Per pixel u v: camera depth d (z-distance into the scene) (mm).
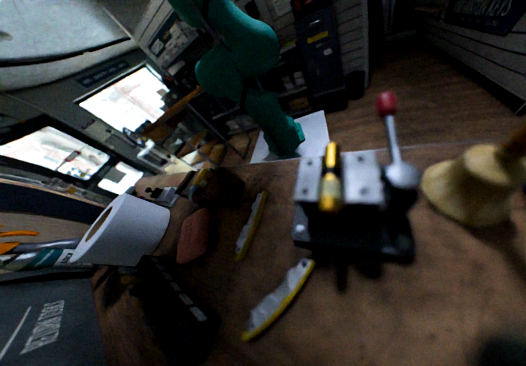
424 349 80
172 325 129
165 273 197
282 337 117
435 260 107
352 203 100
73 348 167
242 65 305
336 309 116
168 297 152
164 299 152
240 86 346
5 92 1591
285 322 124
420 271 108
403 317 95
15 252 268
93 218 551
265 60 312
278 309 125
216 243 216
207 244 211
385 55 2183
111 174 2569
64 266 278
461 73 1263
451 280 95
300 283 132
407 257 117
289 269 152
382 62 2066
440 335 81
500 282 81
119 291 241
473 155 95
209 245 220
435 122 1073
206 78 313
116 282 262
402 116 1258
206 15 219
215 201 225
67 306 222
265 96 387
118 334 182
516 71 783
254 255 179
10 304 207
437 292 95
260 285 154
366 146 1227
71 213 490
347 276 128
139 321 182
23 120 1622
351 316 109
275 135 478
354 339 99
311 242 151
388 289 110
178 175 456
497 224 99
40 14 1170
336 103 1640
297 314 124
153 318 129
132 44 2569
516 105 808
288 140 508
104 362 160
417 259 113
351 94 1833
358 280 123
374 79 1846
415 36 2042
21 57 1369
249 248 188
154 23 1470
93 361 158
